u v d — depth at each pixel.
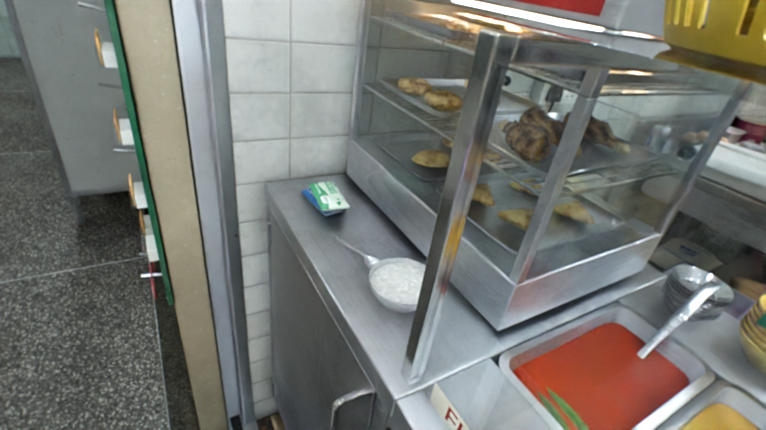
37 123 3.010
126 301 1.692
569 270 0.607
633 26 0.387
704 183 1.434
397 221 0.792
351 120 0.895
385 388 0.506
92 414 1.281
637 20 0.385
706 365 0.610
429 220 0.696
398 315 0.610
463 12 0.938
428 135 0.983
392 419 0.504
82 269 1.811
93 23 1.692
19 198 2.190
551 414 0.534
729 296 0.670
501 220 0.688
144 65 0.676
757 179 1.307
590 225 0.720
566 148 0.443
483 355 0.567
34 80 1.687
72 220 2.096
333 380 0.699
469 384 0.522
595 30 0.588
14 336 1.475
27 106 3.248
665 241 2.386
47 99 1.743
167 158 0.772
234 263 0.970
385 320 0.598
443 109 0.735
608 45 0.362
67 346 1.472
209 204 0.910
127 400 1.336
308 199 0.850
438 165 0.821
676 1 0.254
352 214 0.840
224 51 0.723
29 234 1.956
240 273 0.994
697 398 0.553
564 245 0.653
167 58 0.688
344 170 0.999
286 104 0.837
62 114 1.797
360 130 0.962
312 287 0.714
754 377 0.607
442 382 0.519
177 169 0.792
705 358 0.627
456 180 0.358
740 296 1.750
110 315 1.619
